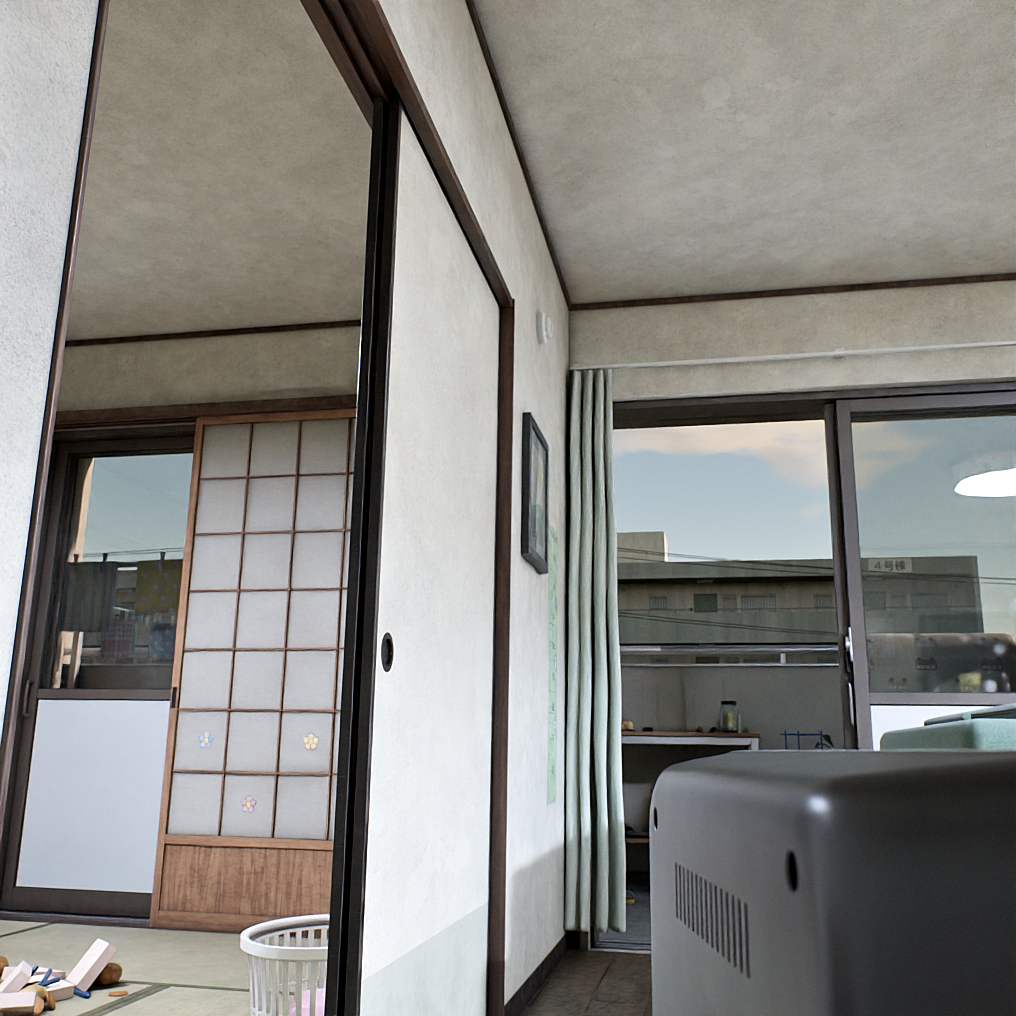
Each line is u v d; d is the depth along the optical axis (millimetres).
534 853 2904
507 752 2551
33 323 807
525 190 3119
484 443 2585
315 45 2575
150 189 3255
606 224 3423
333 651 3846
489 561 2598
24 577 784
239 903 3679
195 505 4095
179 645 3962
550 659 3292
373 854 1658
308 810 3719
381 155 1925
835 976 179
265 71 2677
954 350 3697
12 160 788
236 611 3953
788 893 203
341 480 4009
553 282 3643
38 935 3528
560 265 3717
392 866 1752
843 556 3704
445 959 2066
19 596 780
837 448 3803
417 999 1869
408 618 1891
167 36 2551
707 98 2756
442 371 2195
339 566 3923
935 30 2482
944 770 183
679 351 3910
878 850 178
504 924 2454
